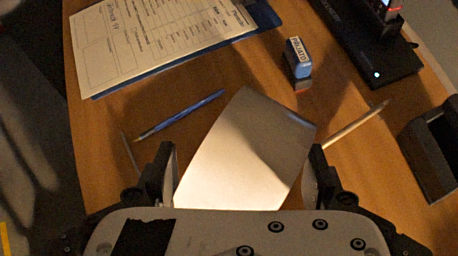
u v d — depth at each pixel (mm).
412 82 462
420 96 450
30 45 907
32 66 1730
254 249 94
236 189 162
